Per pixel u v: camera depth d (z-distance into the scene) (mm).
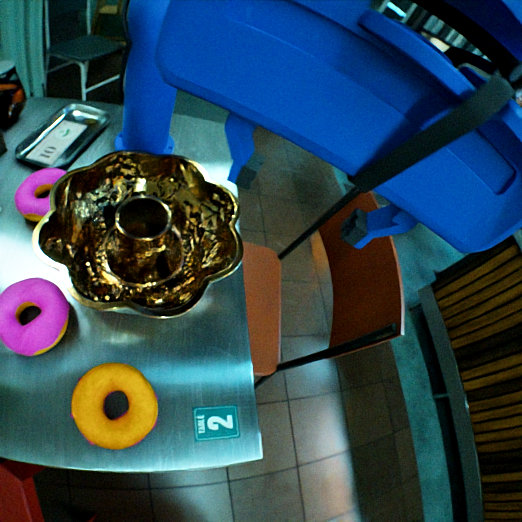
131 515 595
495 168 92
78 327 288
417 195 114
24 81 777
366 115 94
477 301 1182
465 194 105
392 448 1103
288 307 1321
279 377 1111
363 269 568
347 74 86
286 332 1243
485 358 1080
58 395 236
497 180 96
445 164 98
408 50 62
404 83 81
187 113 1107
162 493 686
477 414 1036
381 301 482
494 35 64
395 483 996
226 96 101
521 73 54
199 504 709
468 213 111
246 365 357
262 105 102
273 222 1586
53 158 385
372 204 580
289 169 1947
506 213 102
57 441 207
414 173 106
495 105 64
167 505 667
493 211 105
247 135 123
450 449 1212
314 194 1904
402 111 90
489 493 791
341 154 110
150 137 436
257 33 79
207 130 599
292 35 79
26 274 284
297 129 106
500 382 979
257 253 850
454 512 965
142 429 233
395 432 1160
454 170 98
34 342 227
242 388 337
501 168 91
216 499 741
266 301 773
